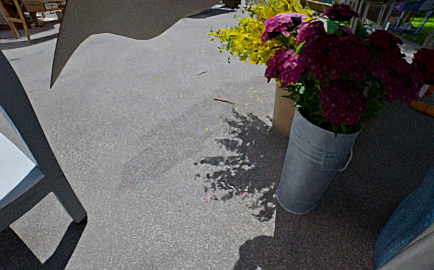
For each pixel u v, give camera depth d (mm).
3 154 444
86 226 563
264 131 954
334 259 514
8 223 360
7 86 300
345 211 638
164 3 184
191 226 601
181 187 708
